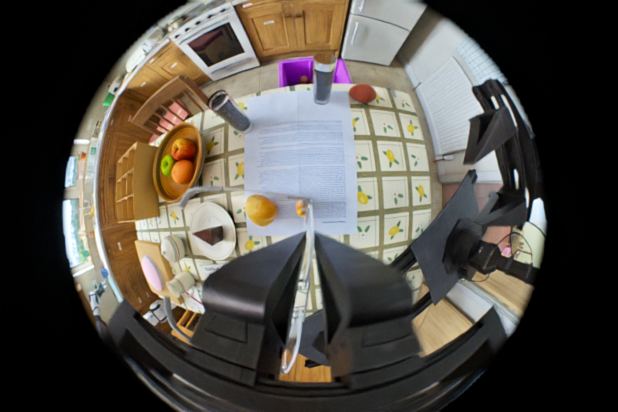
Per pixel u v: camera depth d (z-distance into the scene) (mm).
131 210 290
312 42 689
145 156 292
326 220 368
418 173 343
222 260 398
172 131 291
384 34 430
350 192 357
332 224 368
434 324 783
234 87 1001
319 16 365
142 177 293
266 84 994
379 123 330
